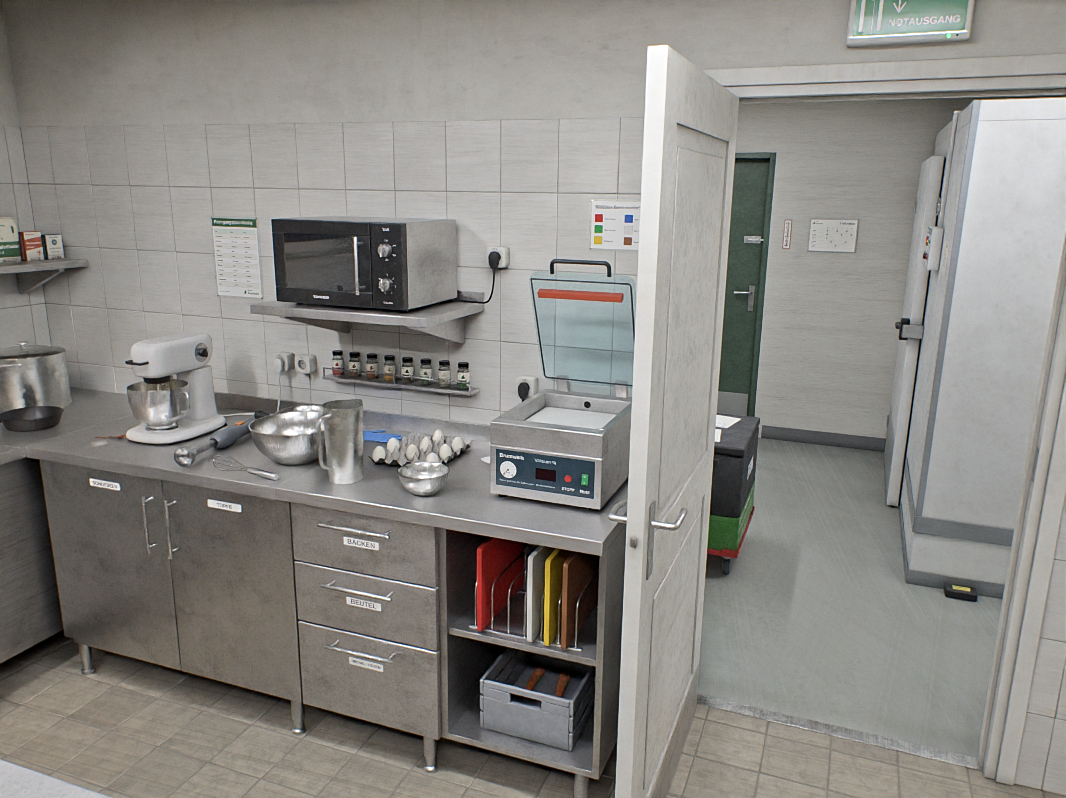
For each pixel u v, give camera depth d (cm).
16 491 290.3
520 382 285.7
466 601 255.8
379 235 252.9
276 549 258.7
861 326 578.8
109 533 284.6
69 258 351.3
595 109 259.8
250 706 293.6
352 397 318.5
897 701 301.6
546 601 231.3
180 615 281.2
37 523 299.1
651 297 169.3
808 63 235.2
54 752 269.4
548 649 234.8
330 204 302.4
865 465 562.3
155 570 280.6
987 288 353.0
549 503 240.3
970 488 373.6
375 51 282.2
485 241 283.5
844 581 393.8
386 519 240.7
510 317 286.6
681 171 181.0
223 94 308.1
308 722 285.1
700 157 199.2
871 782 260.2
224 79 306.5
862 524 461.9
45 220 354.8
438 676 248.0
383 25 279.0
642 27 249.2
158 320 344.9
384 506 237.0
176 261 334.5
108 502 281.2
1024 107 333.9
